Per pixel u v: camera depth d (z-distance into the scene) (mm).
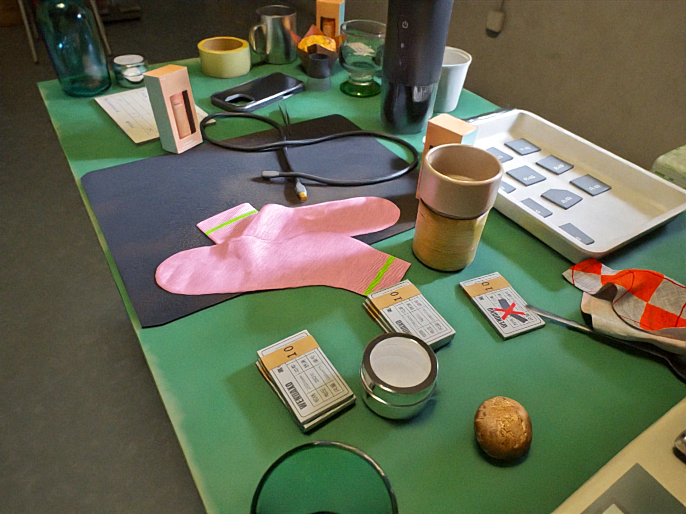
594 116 2284
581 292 518
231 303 486
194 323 465
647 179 644
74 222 1849
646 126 2100
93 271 1652
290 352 422
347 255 542
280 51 968
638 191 656
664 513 270
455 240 501
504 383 427
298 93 882
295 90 874
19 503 1085
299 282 508
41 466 1149
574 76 2303
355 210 606
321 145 733
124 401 1286
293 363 414
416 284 517
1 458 1159
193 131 727
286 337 457
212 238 555
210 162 684
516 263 550
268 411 398
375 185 655
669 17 1892
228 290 493
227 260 524
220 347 445
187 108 706
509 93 2653
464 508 346
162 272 509
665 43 1933
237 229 568
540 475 366
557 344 463
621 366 446
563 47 2302
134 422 1242
